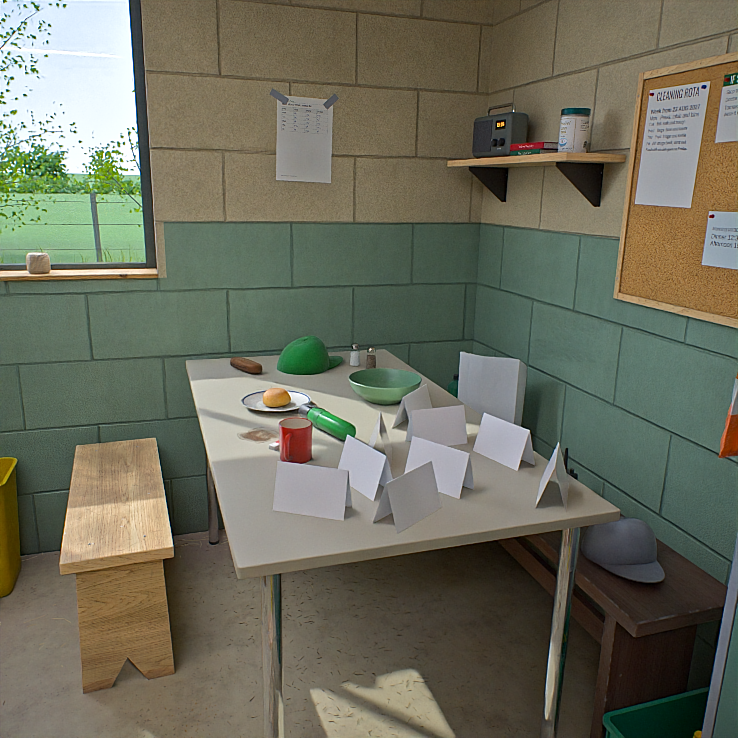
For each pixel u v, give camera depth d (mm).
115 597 1844
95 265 2525
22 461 2486
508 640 2143
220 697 1881
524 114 2317
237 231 2513
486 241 2770
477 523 1344
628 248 1932
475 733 1774
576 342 2226
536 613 2283
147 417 2587
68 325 2415
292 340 2686
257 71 2395
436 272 2803
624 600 1596
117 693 1888
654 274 1840
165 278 2477
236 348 2625
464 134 2689
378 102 2553
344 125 2536
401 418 1899
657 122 1792
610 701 1697
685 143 1705
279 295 2624
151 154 2357
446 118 2650
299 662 2025
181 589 2378
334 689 1919
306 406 1898
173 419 2620
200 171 2421
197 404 2037
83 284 2396
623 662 1675
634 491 1999
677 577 1696
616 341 2034
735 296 1590
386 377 2209
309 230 2595
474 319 2914
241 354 2637
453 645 2114
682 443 1804
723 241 1612
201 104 2366
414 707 1859
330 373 2405
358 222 2647
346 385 2263
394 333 2815
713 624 1741
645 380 1925
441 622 2225
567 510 1406
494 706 1868
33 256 2336
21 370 2405
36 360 2412
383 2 2467
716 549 1716
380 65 2520
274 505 1380
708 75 1625
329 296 2687
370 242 2683
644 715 1556
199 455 2689
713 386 1692
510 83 2517
